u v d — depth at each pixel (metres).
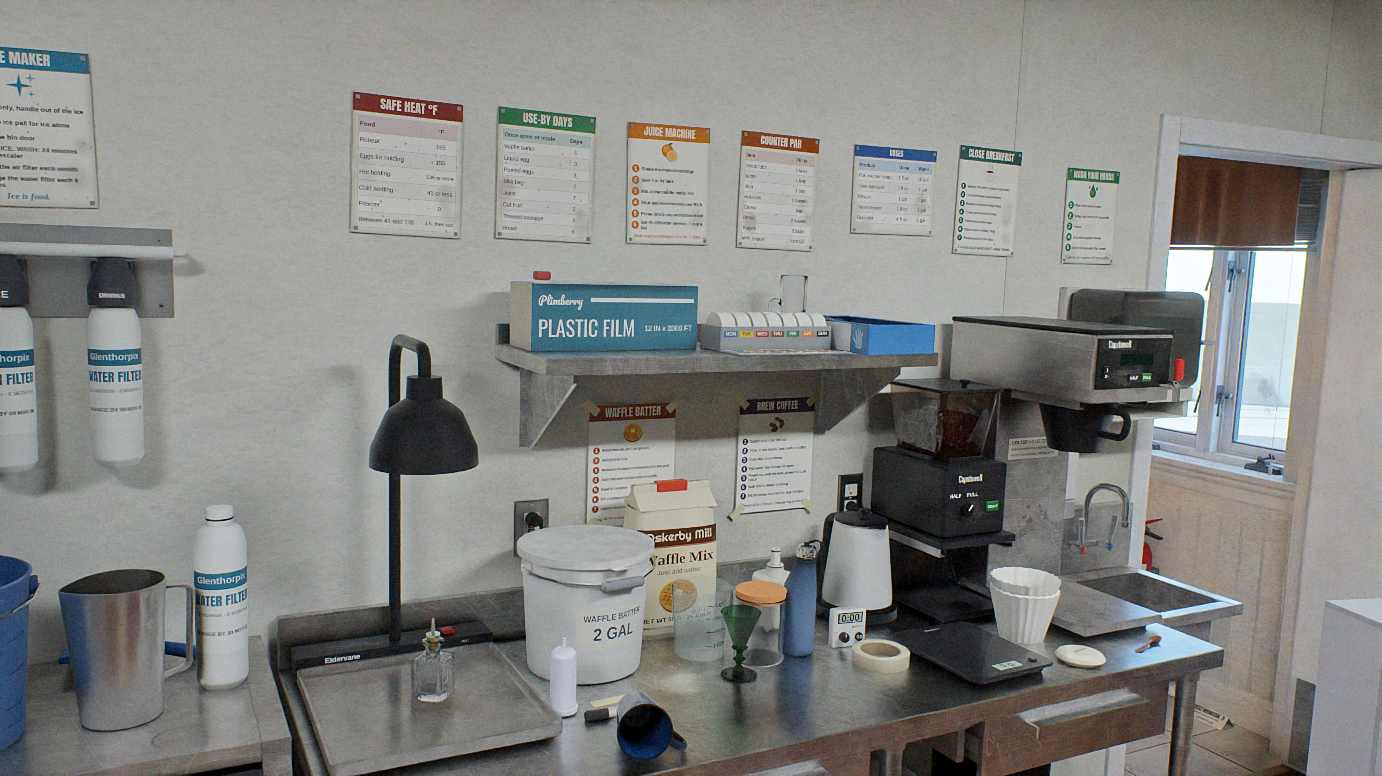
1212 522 4.030
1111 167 2.785
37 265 1.699
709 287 2.274
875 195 2.440
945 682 1.984
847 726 1.783
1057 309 2.759
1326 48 3.131
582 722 1.765
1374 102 3.271
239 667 1.666
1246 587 3.913
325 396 1.933
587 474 2.196
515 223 2.053
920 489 2.335
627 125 2.140
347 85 1.884
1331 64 3.148
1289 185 3.564
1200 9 2.865
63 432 1.748
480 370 2.062
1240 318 4.056
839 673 2.010
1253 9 2.963
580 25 2.069
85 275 1.731
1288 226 3.570
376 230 1.934
